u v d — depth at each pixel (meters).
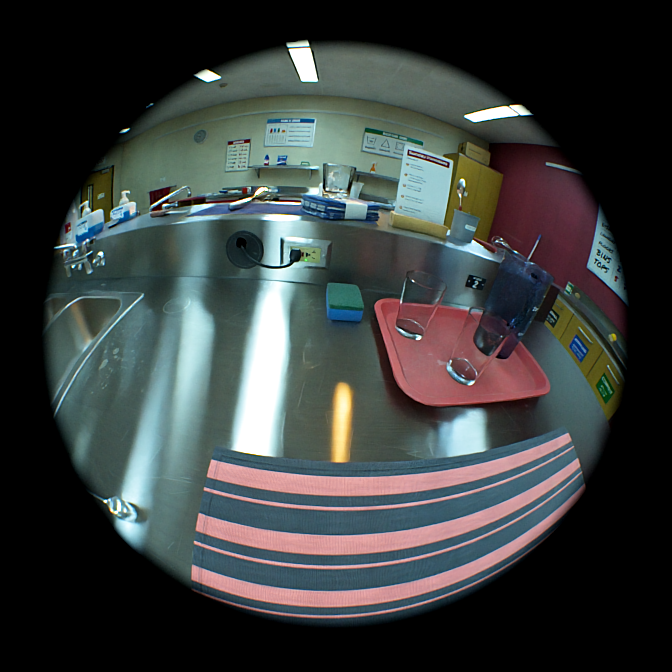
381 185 3.191
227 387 0.273
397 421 0.267
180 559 0.093
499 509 0.161
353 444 0.237
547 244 1.804
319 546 0.142
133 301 0.392
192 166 2.756
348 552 0.139
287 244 0.468
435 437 0.250
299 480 0.194
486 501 0.173
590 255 1.114
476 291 0.537
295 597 0.092
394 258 0.493
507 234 2.572
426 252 0.481
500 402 0.301
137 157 2.264
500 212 2.650
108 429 0.171
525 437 0.244
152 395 0.235
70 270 0.365
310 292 0.498
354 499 0.184
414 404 0.290
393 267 0.507
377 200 3.333
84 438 0.139
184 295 0.435
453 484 0.197
